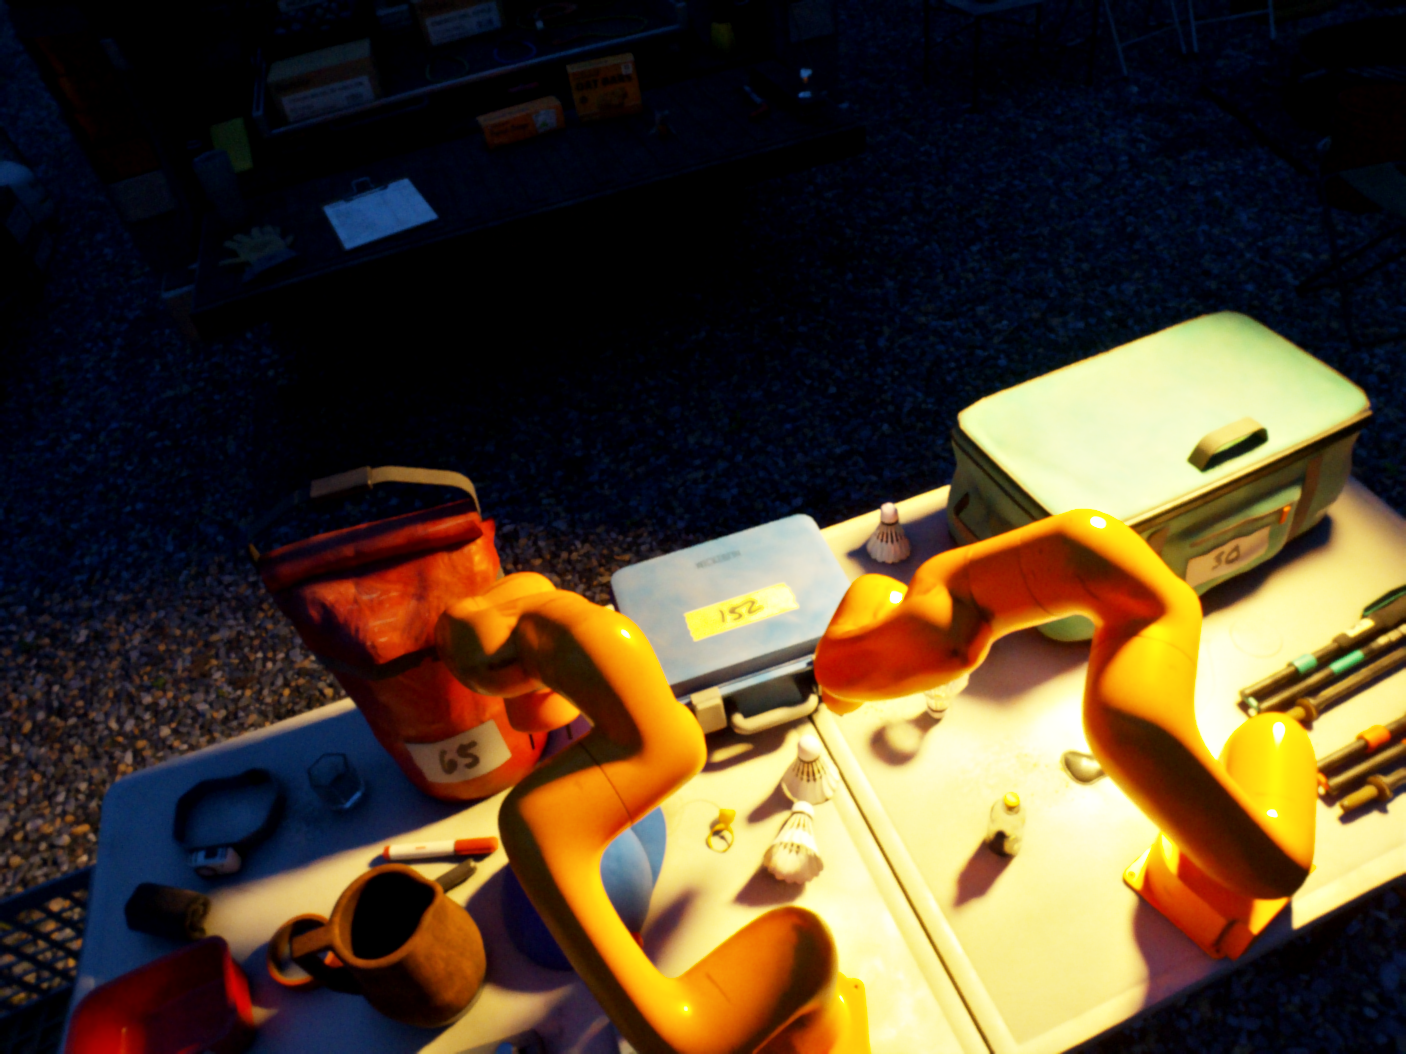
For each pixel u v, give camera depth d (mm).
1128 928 971
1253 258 3166
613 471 2743
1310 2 4734
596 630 720
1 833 2075
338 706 1302
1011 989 944
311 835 1161
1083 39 4744
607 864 1006
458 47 2834
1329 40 4044
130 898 1059
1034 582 741
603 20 2849
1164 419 1204
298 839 1158
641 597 1212
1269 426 1175
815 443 2724
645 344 3185
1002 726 1164
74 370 3552
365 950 962
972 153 3946
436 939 898
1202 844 718
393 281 2137
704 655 1134
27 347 3741
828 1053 848
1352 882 970
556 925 692
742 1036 699
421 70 2716
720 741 1194
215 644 2429
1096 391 1261
